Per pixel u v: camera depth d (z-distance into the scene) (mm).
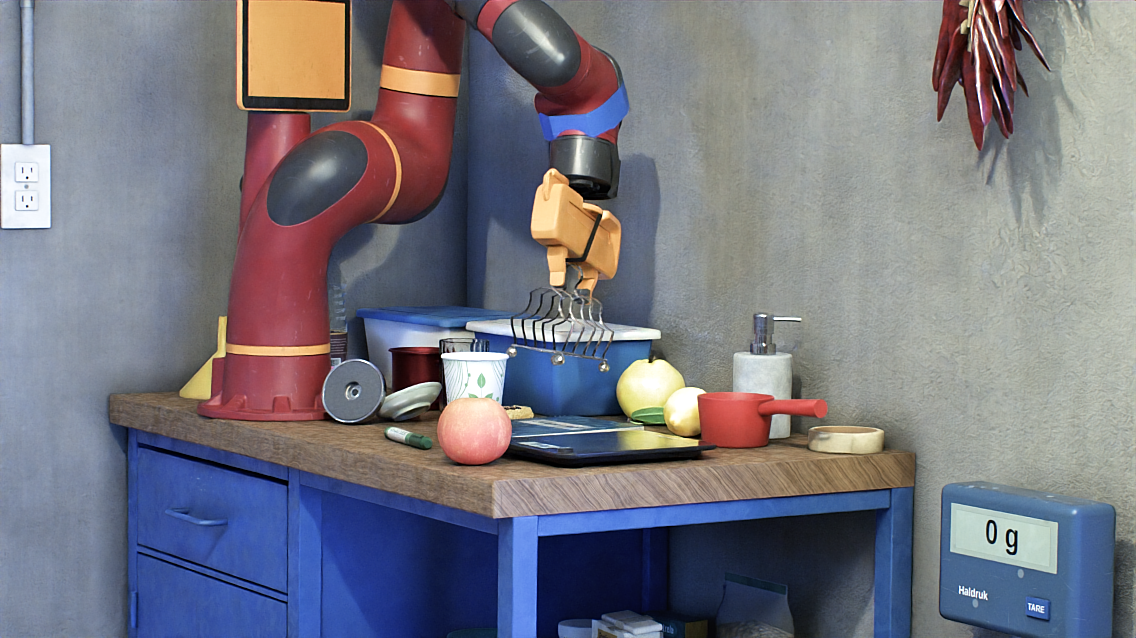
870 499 3174
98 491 3787
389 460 3083
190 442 3544
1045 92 3000
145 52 3778
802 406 3154
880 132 3244
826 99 3330
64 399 3750
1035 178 3018
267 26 3436
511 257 3972
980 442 3108
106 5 3742
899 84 3211
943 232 3152
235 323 3492
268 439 3345
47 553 3753
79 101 3731
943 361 3159
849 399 3309
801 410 3156
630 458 3052
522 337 3550
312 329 3493
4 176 3675
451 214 4061
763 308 3452
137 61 3773
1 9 3662
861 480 3161
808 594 3390
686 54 3580
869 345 3273
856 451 3177
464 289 4082
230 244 3869
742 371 3322
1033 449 3033
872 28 3251
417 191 3559
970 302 3116
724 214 3518
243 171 3872
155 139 3795
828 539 3353
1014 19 2875
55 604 3764
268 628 3419
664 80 3625
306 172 3426
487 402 3019
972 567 2967
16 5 3673
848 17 3289
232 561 3503
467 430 2998
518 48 3275
